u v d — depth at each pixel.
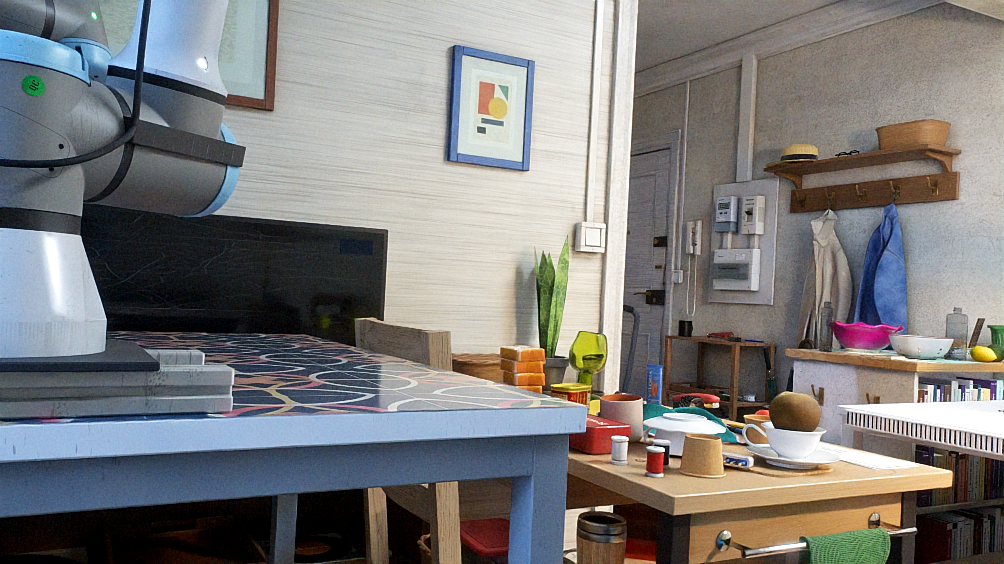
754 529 1.252
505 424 0.640
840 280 4.149
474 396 0.702
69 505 0.503
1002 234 3.561
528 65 2.185
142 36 0.571
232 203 1.846
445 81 2.090
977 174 3.670
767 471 1.297
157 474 0.527
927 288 3.852
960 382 2.879
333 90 1.952
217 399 0.546
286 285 1.727
